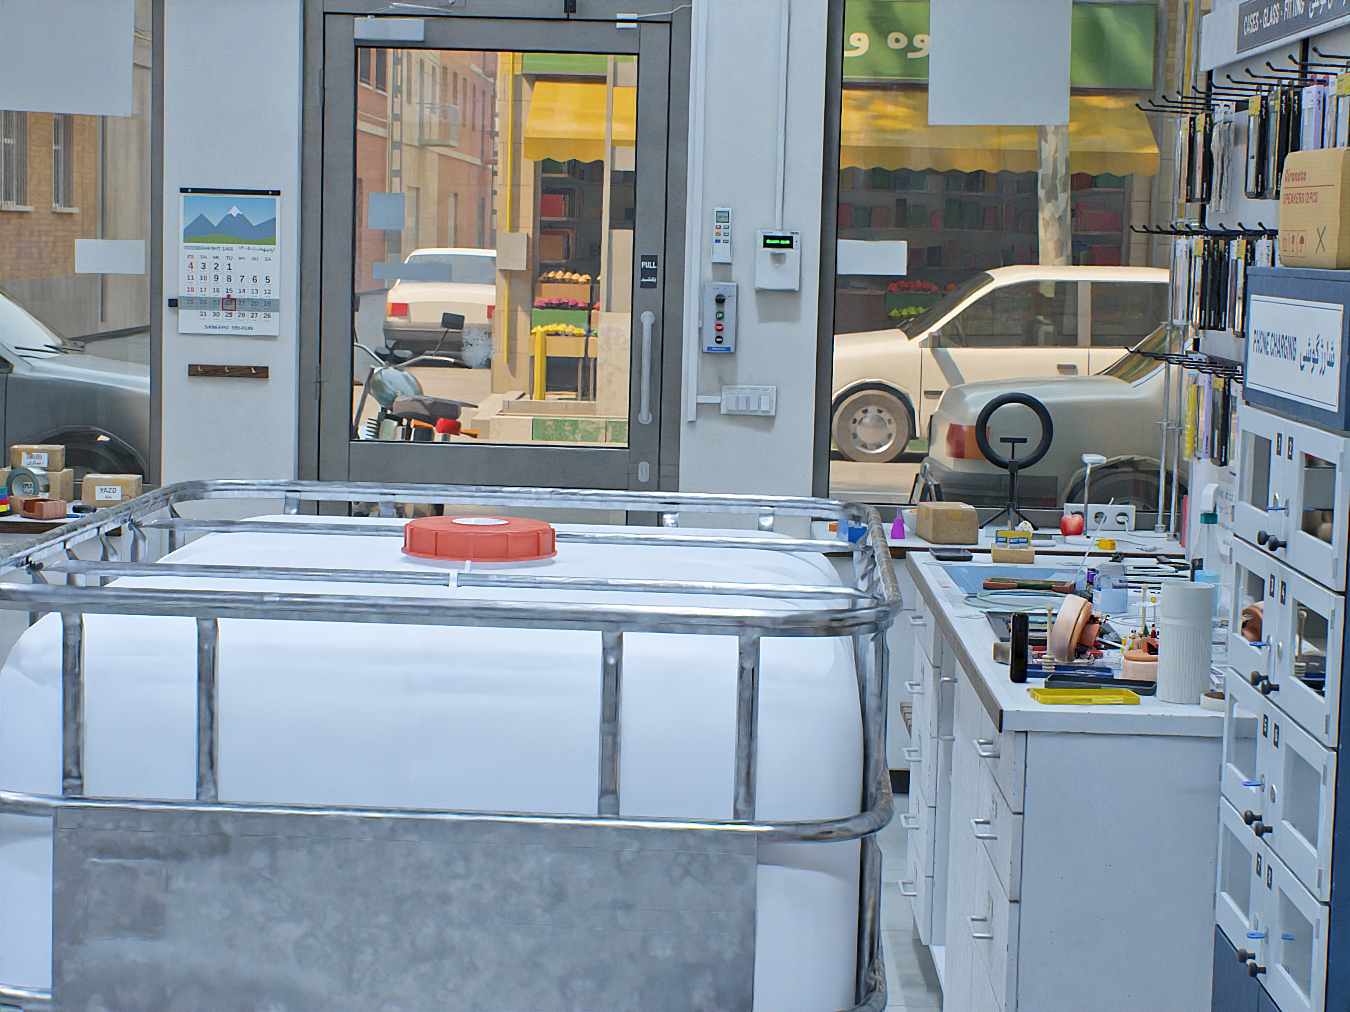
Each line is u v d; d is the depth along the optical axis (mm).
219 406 8040
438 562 3332
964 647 4597
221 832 2821
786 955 2849
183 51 7939
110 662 2869
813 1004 2870
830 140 8000
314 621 2913
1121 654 4571
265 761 2847
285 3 7920
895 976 5751
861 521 3915
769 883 2837
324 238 8063
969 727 4709
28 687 2880
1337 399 3246
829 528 7835
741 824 2800
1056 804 4018
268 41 7932
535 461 8118
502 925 2814
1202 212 5849
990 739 4357
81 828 2828
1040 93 8000
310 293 8072
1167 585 4096
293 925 2825
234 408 8040
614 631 2787
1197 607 4077
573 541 3639
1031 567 5764
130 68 8041
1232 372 5290
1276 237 4970
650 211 8038
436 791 2840
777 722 2830
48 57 8042
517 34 7993
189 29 7932
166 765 2852
